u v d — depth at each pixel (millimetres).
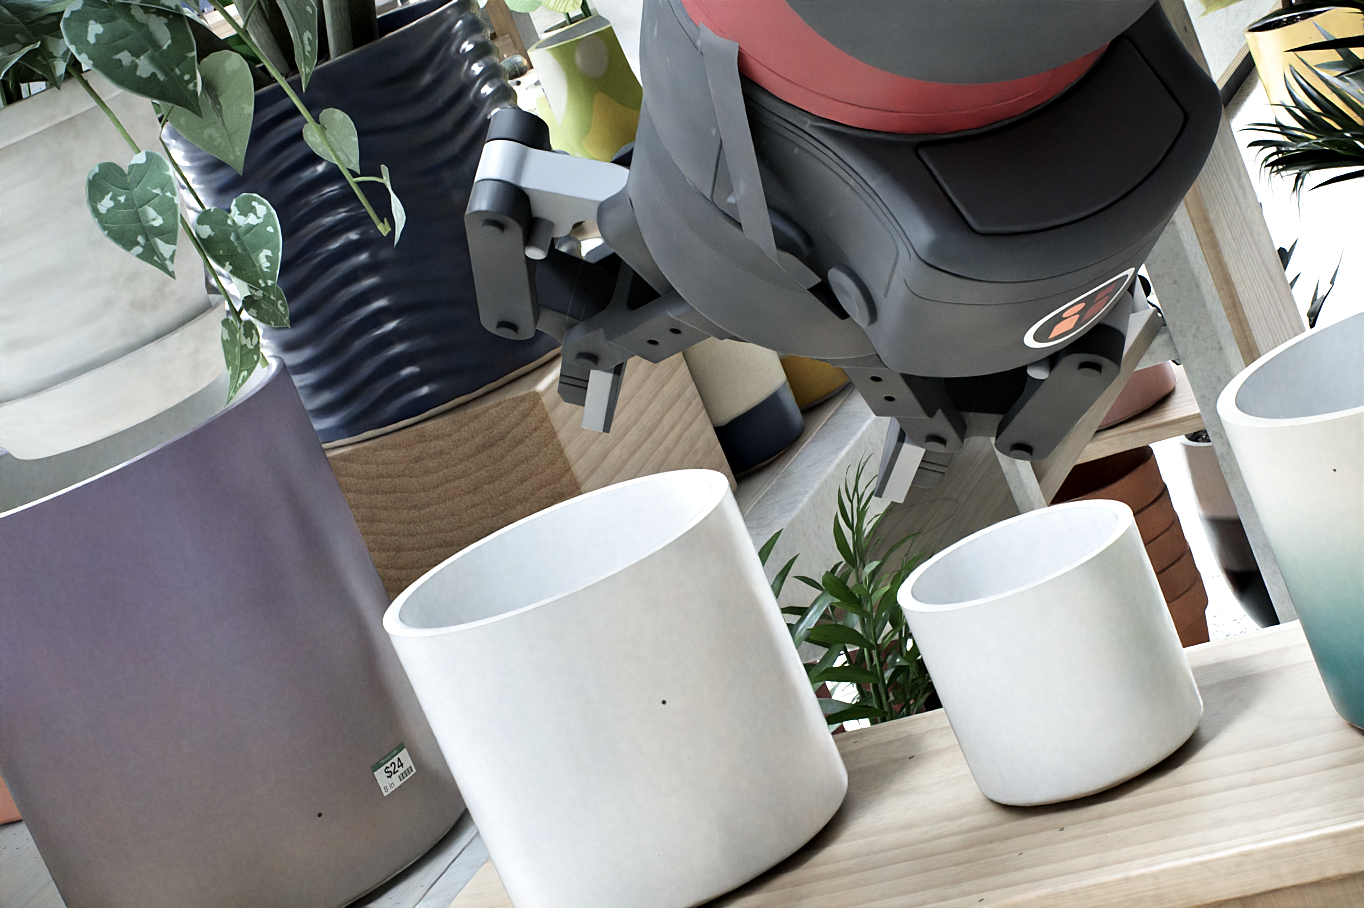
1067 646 1139
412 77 1776
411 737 1553
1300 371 1154
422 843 1545
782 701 1216
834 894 1174
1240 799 1111
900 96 528
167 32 895
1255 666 1222
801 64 527
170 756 1490
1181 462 4346
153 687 1482
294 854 1508
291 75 1876
